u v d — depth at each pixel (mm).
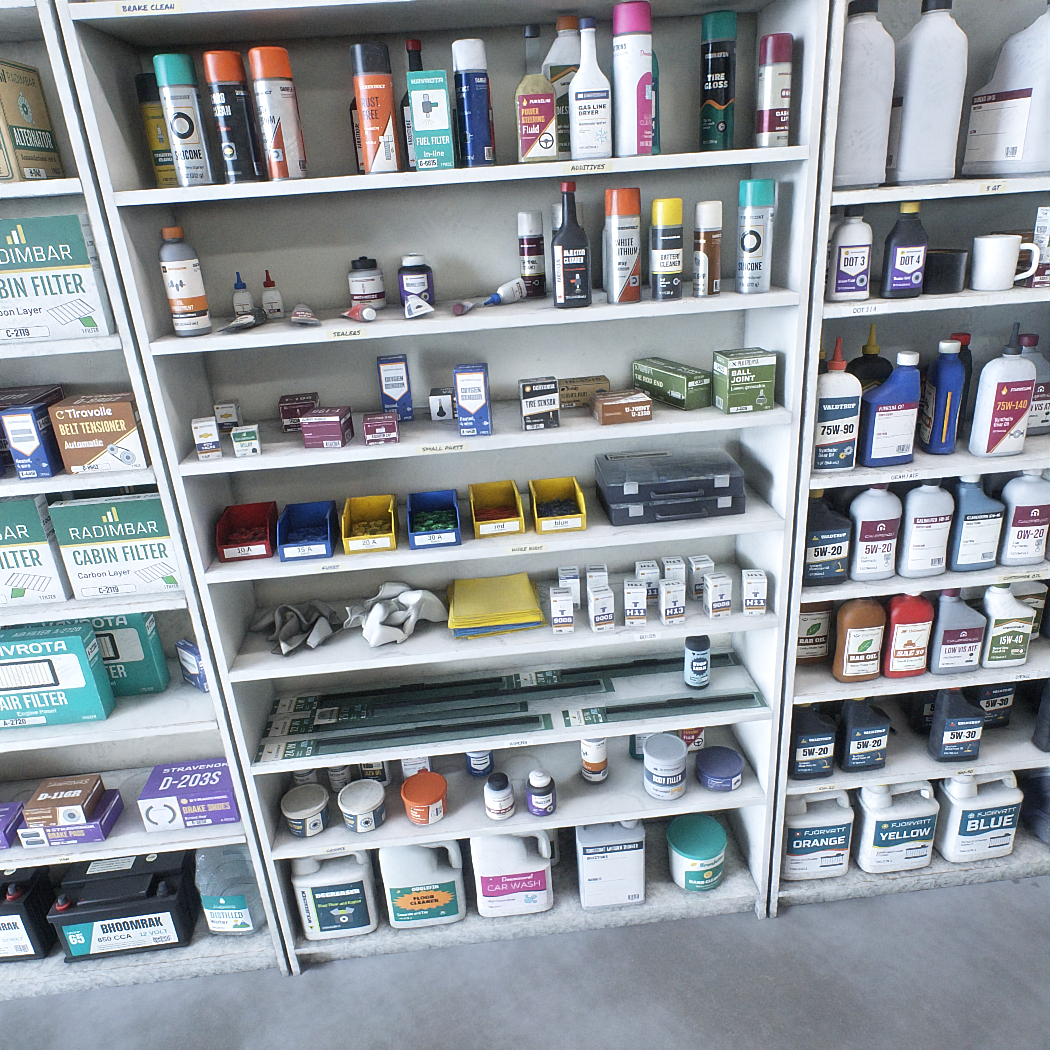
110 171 1359
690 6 1504
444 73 1354
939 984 1944
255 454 1572
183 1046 1920
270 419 1822
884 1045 1818
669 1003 1943
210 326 1509
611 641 1775
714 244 1500
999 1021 1852
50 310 1441
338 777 2069
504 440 1582
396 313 1606
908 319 1863
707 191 1720
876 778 1990
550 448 1906
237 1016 1982
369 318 1492
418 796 1952
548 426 1611
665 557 1900
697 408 1677
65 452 1549
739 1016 1902
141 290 1445
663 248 1489
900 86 1481
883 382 1751
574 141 1423
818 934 2090
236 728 1781
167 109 1353
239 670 1734
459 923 2083
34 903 2026
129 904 1989
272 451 1589
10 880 2016
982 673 1911
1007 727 2133
